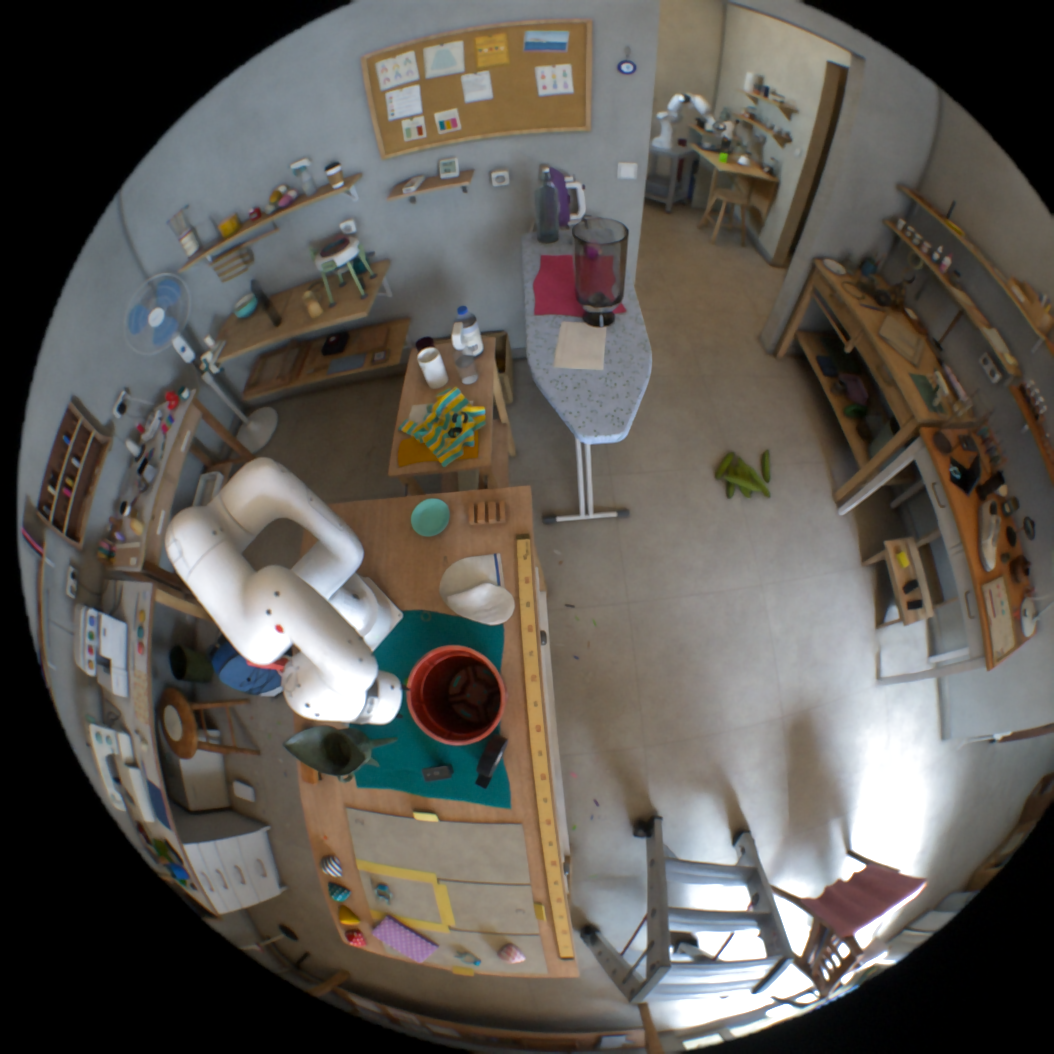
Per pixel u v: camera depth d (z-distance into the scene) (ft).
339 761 1.794
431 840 1.941
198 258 3.141
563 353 3.373
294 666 1.139
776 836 3.914
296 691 1.091
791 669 4.977
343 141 2.939
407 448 3.676
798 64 3.730
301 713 1.104
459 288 5.695
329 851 1.802
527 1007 2.374
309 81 1.774
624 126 3.438
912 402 3.899
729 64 6.123
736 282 8.544
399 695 1.518
